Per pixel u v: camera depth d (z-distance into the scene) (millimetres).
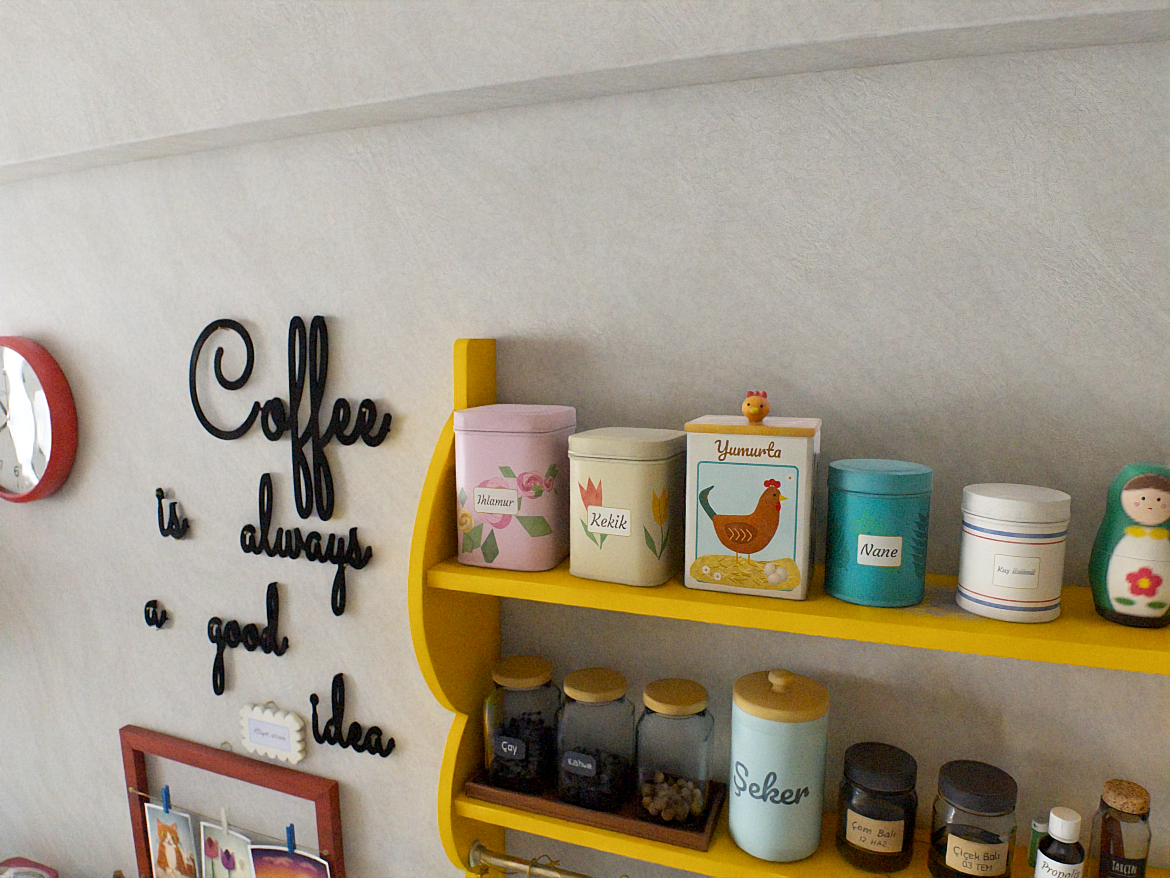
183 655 1140
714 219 780
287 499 1027
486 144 860
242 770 1091
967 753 753
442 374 917
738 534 679
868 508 642
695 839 748
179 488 1099
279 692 1077
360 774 1042
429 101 816
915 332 725
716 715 845
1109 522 603
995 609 614
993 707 739
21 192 1152
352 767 1045
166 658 1155
